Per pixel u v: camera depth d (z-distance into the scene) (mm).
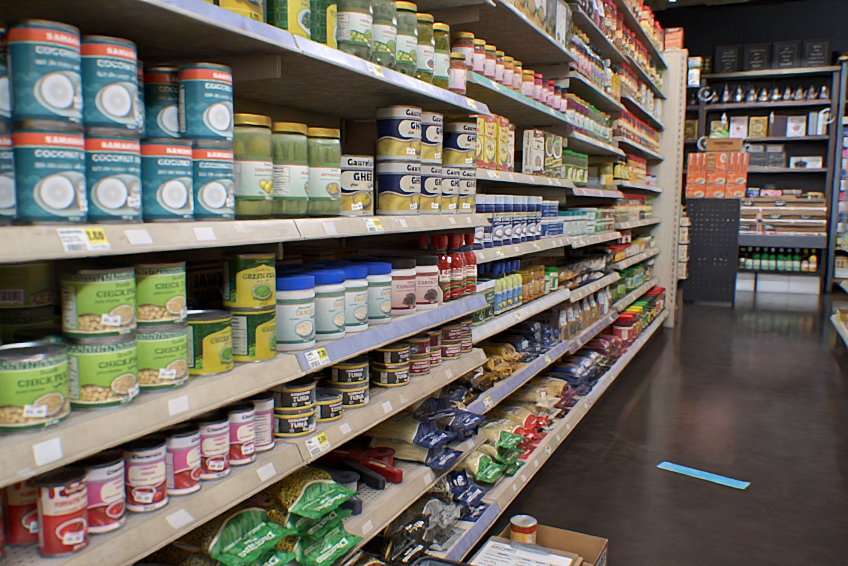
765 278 8469
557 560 1772
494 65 2195
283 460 1189
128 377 899
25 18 982
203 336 1051
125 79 872
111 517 896
